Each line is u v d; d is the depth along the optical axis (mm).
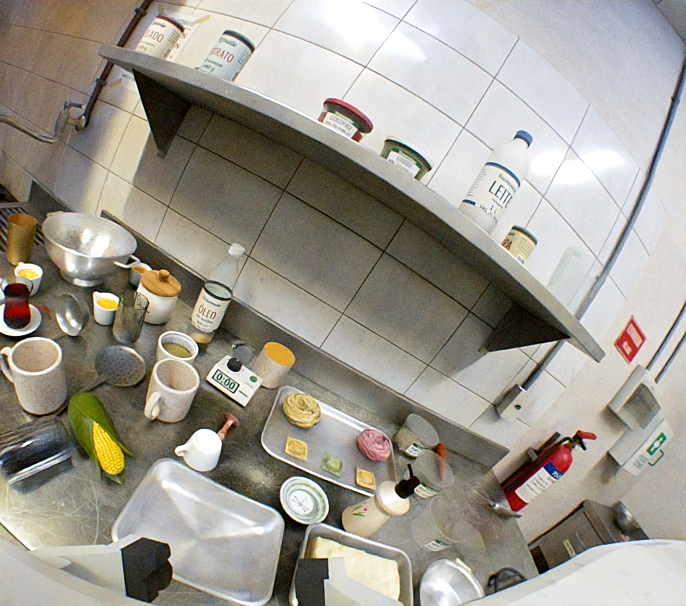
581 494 973
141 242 716
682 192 513
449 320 737
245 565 275
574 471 913
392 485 400
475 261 551
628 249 611
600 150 538
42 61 534
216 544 282
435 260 693
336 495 478
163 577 55
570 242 636
